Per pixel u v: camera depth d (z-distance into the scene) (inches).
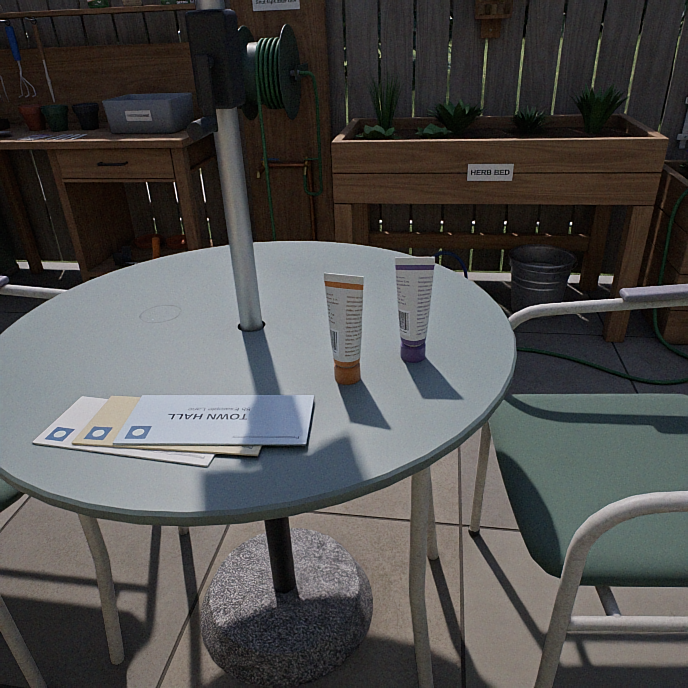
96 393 32.91
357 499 64.77
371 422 29.57
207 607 51.15
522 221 109.98
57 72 105.97
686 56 93.20
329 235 113.23
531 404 47.84
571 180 82.00
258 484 25.92
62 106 99.31
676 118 97.65
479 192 84.79
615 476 40.71
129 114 93.73
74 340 38.64
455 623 51.13
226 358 35.79
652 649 48.38
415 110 103.45
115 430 29.42
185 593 54.91
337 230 91.03
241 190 34.61
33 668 45.08
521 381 84.12
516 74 98.21
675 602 52.09
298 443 27.77
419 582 39.13
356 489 25.67
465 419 29.49
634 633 49.67
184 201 94.37
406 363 34.46
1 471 27.51
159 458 27.56
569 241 106.51
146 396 31.81
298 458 27.36
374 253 50.73
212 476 26.50
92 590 55.61
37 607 54.20
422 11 95.91
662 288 46.22
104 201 108.81
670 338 91.05
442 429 28.85
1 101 110.27
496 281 115.68
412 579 39.22
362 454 27.43
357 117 105.56
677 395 48.31
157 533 61.55
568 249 107.25
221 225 120.02
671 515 37.24
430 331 37.83
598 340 93.62
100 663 49.18
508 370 33.36
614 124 96.91
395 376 33.26
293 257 50.63
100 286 46.59
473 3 94.24
